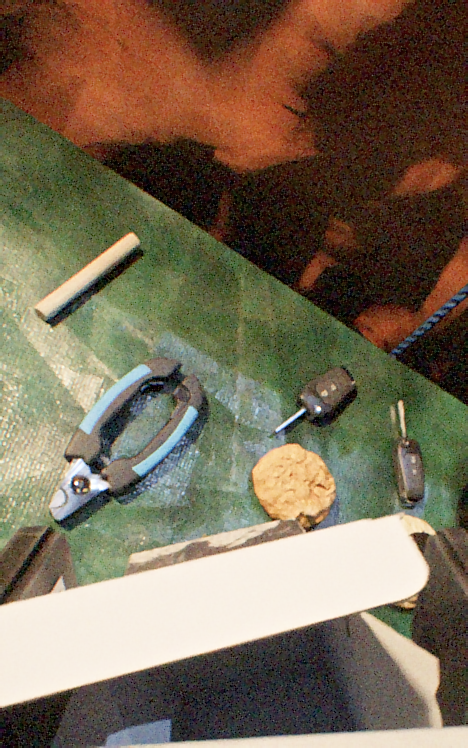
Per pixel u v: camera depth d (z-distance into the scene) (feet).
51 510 1.051
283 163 1.409
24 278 1.107
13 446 1.059
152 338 1.231
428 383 1.675
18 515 1.049
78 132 1.435
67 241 1.161
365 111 1.321
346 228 1.607
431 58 1.189
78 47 1.300
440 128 1.319
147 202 1.267
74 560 1.090
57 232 1.152
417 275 1.763
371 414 1.539
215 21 1.215
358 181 1.471
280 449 1.322
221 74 1.291
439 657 0.359
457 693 0.327
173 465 1.220
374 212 1.547
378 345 2.019
